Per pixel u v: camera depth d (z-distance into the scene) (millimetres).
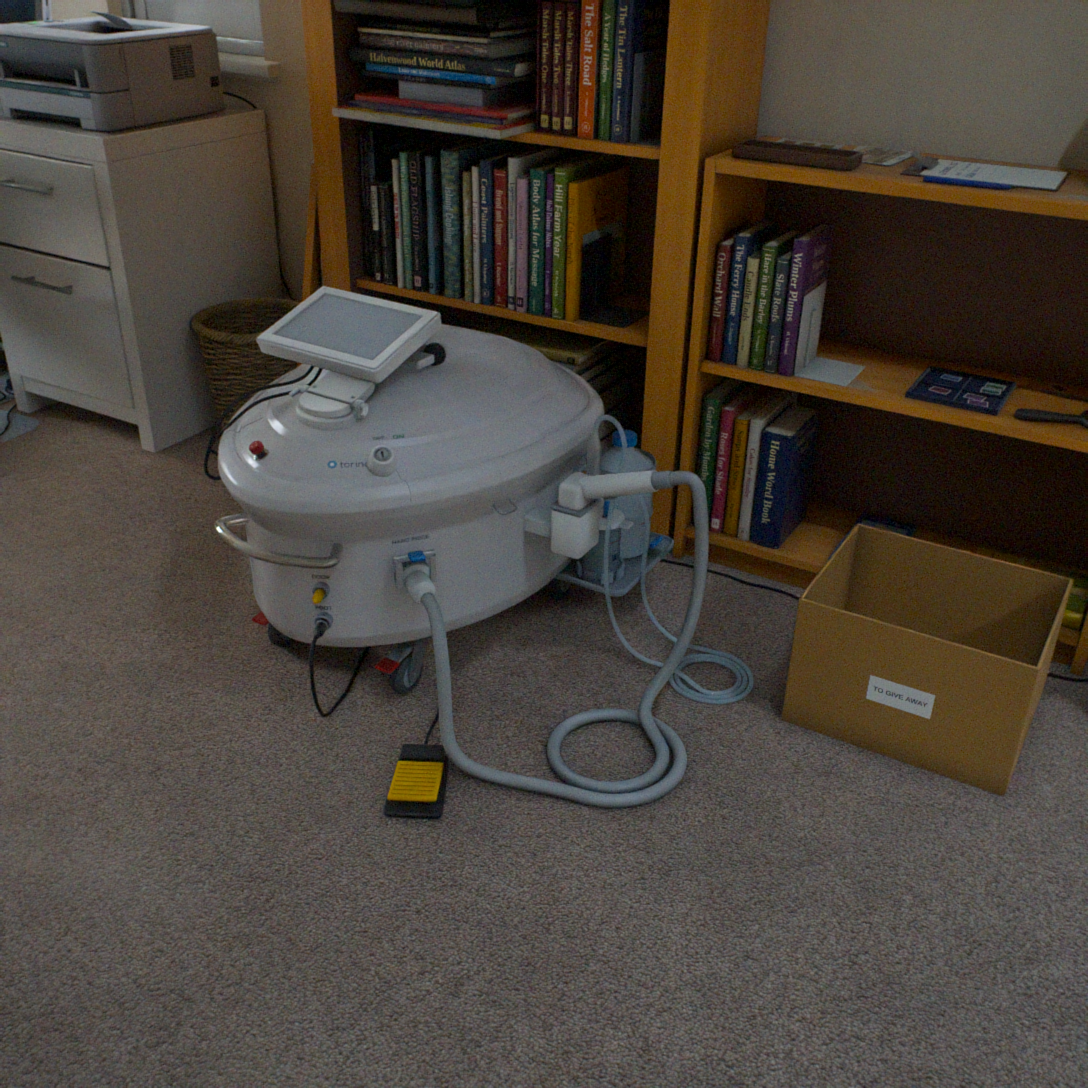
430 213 2399
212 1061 1358
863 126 2158
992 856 1676
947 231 2134
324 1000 1434
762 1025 1416
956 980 1482
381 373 1812
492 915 1557
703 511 1757
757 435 2226
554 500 1991
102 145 2457
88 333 2734
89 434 2890
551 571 2056
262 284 2970
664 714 1948
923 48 2055
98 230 2568
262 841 1669
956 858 1671
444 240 2412
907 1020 1428
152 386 2743
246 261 2900
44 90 2523
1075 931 1559
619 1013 1426
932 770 1832
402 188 2409
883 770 1835
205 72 2690
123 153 2504
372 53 2301
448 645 2113
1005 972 1496
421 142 2565
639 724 1913
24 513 2521
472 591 1912
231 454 1815
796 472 2280
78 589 2255
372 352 1839
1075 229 2027
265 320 2898
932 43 2044
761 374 2153
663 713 1950
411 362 1907
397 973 1471
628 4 2020
